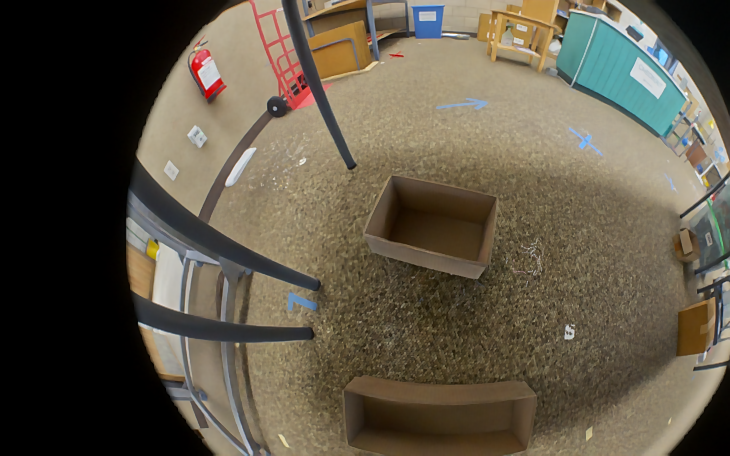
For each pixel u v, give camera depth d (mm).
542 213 587
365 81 1043
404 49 1502
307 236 538
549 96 1016
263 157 732
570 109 962
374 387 303
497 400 274
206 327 104
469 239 539
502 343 427
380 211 438
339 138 516
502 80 1062
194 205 423
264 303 434
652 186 721
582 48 830
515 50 1141
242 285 448
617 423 237
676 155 1178
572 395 341
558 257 524
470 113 818
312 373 366
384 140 721
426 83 980
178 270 393
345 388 275
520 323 448
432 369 400
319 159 686
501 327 445
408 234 543
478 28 1756
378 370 392
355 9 1142
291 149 734
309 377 359
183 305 263
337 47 885
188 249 382
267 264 276
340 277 490
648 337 376
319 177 642
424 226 554
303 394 330
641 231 573
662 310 411
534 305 467
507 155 694
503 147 714
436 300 474
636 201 646
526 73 1217
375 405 344
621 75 805
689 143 1628
